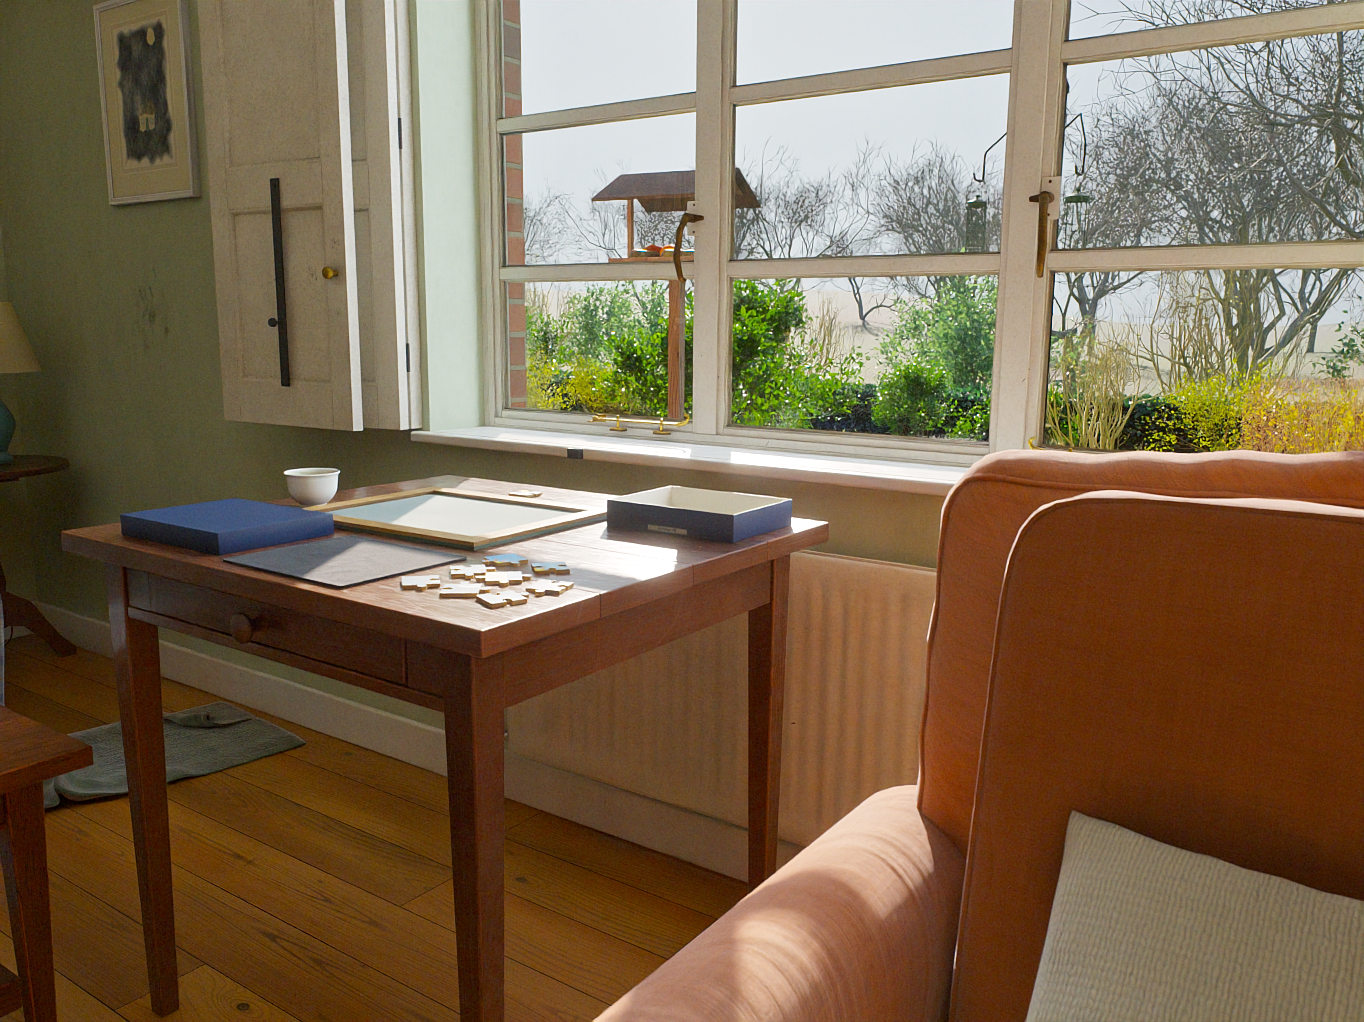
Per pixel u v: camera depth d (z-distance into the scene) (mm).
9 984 1428
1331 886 630
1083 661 720
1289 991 546
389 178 2163
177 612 1370
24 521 3404
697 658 1882
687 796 1933
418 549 1337
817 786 1777
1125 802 698
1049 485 854
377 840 2102
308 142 2177
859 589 1680
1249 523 683
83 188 2960
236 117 2281
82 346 3080
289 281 2266
